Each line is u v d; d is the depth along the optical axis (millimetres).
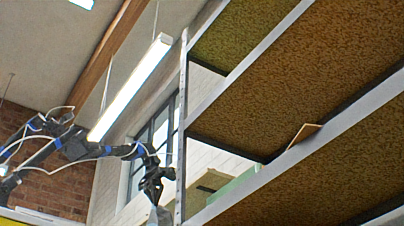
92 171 4103
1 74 3675
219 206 1010
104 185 3797
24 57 3518
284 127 1415
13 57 3513
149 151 1416
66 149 1189
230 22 1527
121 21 2975
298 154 825
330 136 764
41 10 3131
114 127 4206
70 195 3818
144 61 2224
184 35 1712
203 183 1646
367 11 1030
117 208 3317
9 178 925
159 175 1367
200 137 1429
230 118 1369
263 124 1399
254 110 1339
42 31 3297
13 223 703
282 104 1318
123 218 3053
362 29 1077
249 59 1142
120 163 3601
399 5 1015
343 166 899
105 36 3232
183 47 1643
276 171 867
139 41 3417
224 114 1352
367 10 1028
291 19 1026
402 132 803
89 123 4284
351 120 732
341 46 1125
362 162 889
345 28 1074
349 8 1023
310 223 1142
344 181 954
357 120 719
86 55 3524
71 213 3727
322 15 1040
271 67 1185
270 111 1344
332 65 1183
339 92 1277
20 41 3372
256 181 915
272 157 1537
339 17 1045
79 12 3162
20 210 3443
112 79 3769
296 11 1019
